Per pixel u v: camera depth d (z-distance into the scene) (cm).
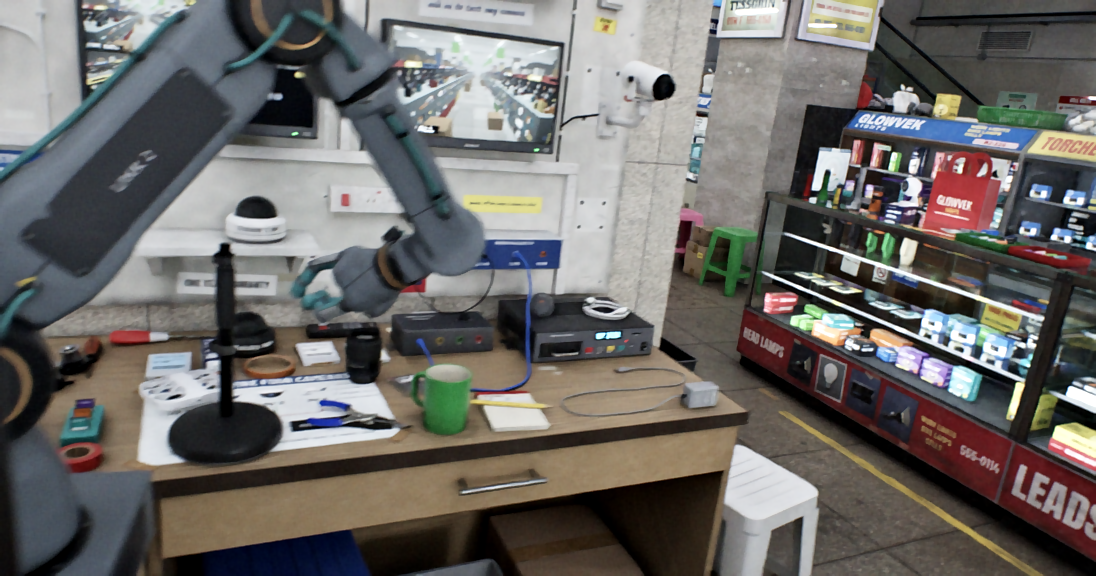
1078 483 239.3
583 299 178.7
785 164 553.5
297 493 108.2
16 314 56.8
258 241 139.0
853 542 243.5
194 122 61.6
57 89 130.1
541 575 164.9
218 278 103.4
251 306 156.3
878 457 306.0
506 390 138.3
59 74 129.6
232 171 145.6
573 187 176.2
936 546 246.4
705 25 182.4
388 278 88.3
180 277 147.2
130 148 59.0
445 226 81.5
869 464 298.8
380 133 73.8
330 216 156.0
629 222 189.6
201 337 147.2
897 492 279.1
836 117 519.8
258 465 105.2
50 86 129.6
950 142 440.1
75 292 58.8
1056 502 245.6
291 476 106.5
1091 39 1041.8
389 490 114.5
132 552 69.5
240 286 152.4
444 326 153.8
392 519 116.2
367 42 70.1
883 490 279.5
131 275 143.4
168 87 59.6
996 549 248.5
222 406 108.8
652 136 185.2
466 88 153.1
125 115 58.3
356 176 155.8
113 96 59.6
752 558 171.9
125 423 112.5
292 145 148.8
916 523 259.1
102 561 62.9
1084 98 1050.4
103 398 119.3
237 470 103.4
